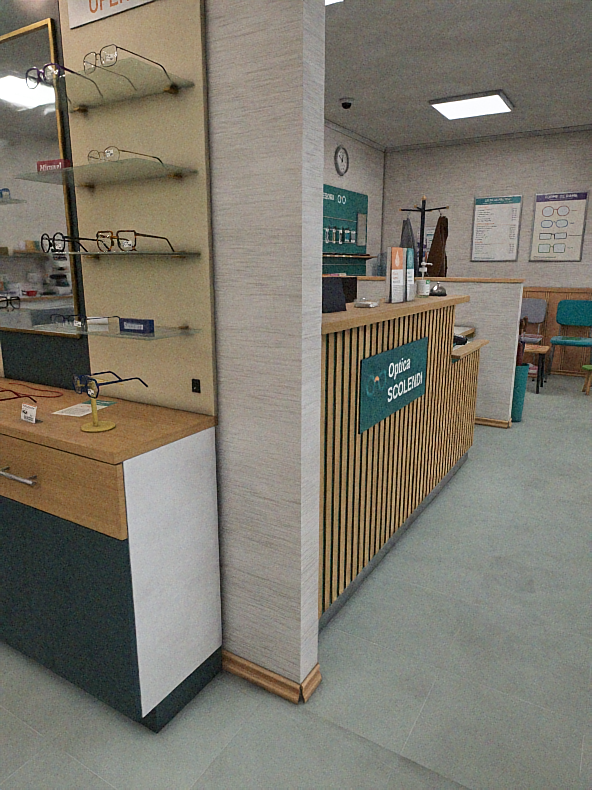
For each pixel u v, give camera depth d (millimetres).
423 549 2392
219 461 1542
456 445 3109
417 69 3963
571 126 5600
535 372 5349
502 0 2924
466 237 6392
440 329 2550
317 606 1583
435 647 1781
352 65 3883
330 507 1739
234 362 1444
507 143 5975
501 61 3805
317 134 1269
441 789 1300
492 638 1824
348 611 1965
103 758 1381
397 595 2060
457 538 2488
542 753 1395
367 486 1993
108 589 1327
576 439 3893
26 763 1367
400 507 2357
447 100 4640
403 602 2018
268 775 1335
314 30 1205
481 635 1839
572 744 1422
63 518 1378
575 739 1437
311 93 1225
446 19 3152
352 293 2456
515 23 3204
